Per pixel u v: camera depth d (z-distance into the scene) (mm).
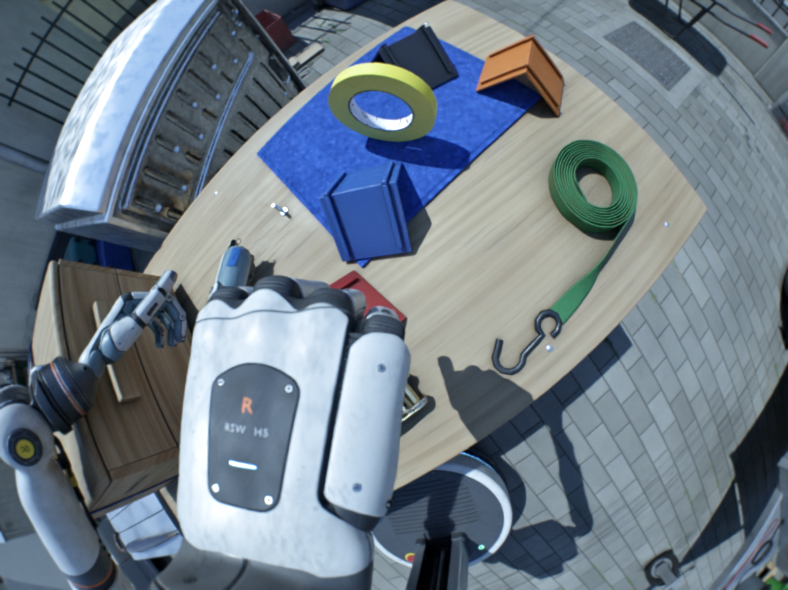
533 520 887
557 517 861
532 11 1092
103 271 290
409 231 351
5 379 1116
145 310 210
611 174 279
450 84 353
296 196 391
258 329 82
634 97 928
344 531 54
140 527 545
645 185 279
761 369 619
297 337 82
